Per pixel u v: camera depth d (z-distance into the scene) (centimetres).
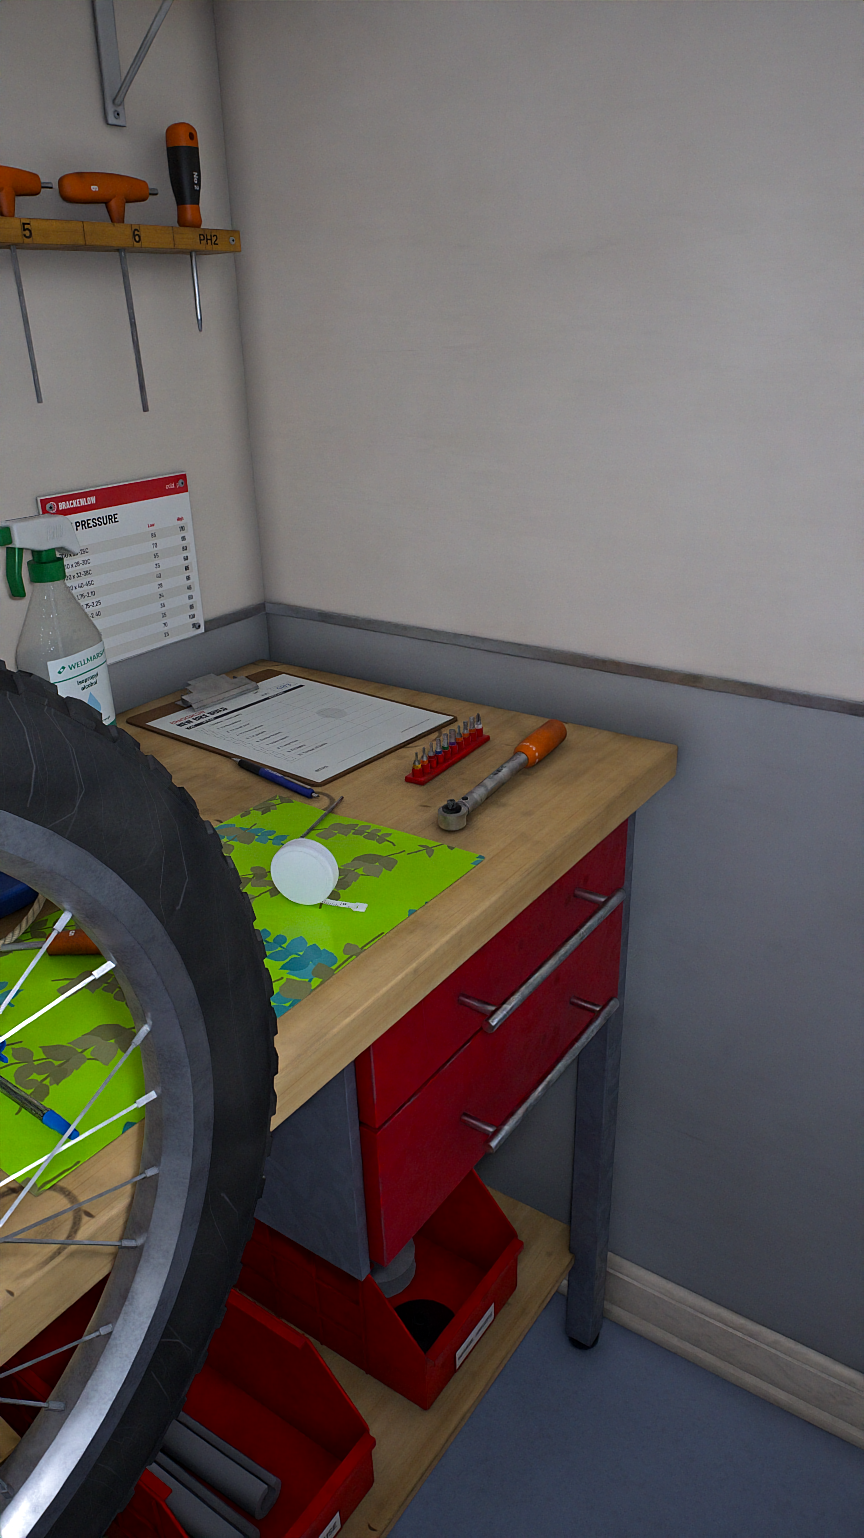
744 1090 120.6
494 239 101.9
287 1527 103.1
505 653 118.2
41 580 97.0
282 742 110.2
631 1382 136.2
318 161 110.0
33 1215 52.1
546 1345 141.8
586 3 89.0
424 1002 78.5
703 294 92.4
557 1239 137.2
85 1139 56.9
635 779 100.0
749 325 91.1
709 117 86.8
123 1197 53.1
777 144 84.6
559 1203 146.2
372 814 94.3
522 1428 130.8
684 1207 132.6
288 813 94.7
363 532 124.4
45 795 33.3
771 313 89.6
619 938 111.0
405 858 86.2
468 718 116.3
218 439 125.3
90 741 34.5
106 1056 63.5
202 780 102.3
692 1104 125.9
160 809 37.4
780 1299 128.7
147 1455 44.5
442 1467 126.4
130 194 102.6
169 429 118.8
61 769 33.3
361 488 122.3
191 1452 107.1
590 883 100.9
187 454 121.8
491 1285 119.6
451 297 106.8
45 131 98.2
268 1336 108.6
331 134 108.0
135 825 36.4
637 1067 128.9
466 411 110.6
